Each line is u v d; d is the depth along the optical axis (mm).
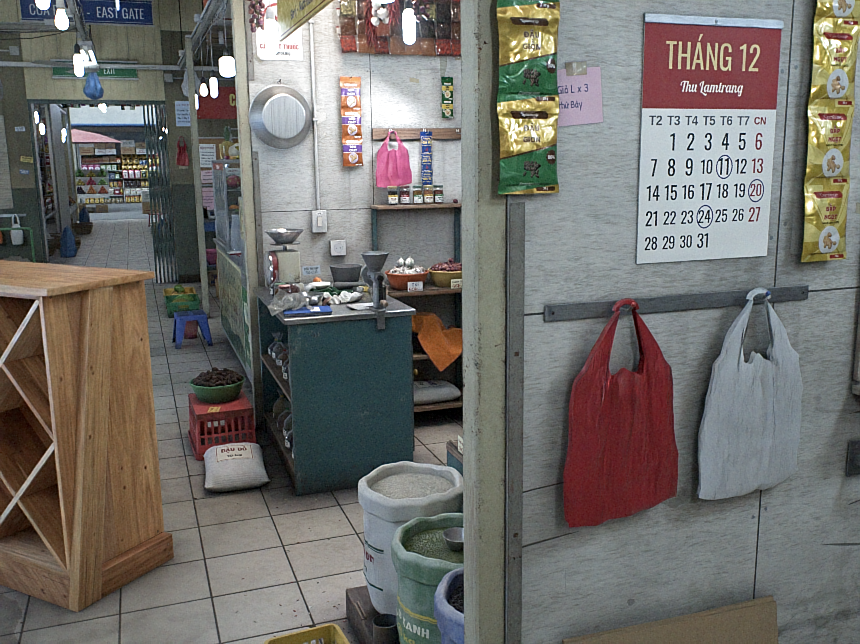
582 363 1544
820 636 1889
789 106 1602
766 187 1612
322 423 3727
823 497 1816
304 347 3637
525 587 1589
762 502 1757
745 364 1618
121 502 2993
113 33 9553
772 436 1676
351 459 3806
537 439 1540
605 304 1531
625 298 1510
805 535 1817
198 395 4369
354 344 3713
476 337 1468
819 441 1782
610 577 1654
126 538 3027
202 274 7895
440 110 4699
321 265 4622
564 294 1505
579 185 1477
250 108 4341
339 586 2955
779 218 1640
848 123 1622
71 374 2761
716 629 1713
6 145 9367
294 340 3616
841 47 1582
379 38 4469
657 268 1564
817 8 1560
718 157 1561
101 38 9520
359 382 3753
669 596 1715
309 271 4603
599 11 1431
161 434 4617
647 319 1576
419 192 4610
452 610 1826
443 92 4661
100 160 29130
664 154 1520
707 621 1705
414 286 4506
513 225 1443
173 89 9877
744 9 1529
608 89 1463
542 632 1621
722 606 1770
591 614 1654
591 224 1499
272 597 2886
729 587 1768
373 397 3789
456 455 2684
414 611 2151
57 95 9469
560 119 1439
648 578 1688
